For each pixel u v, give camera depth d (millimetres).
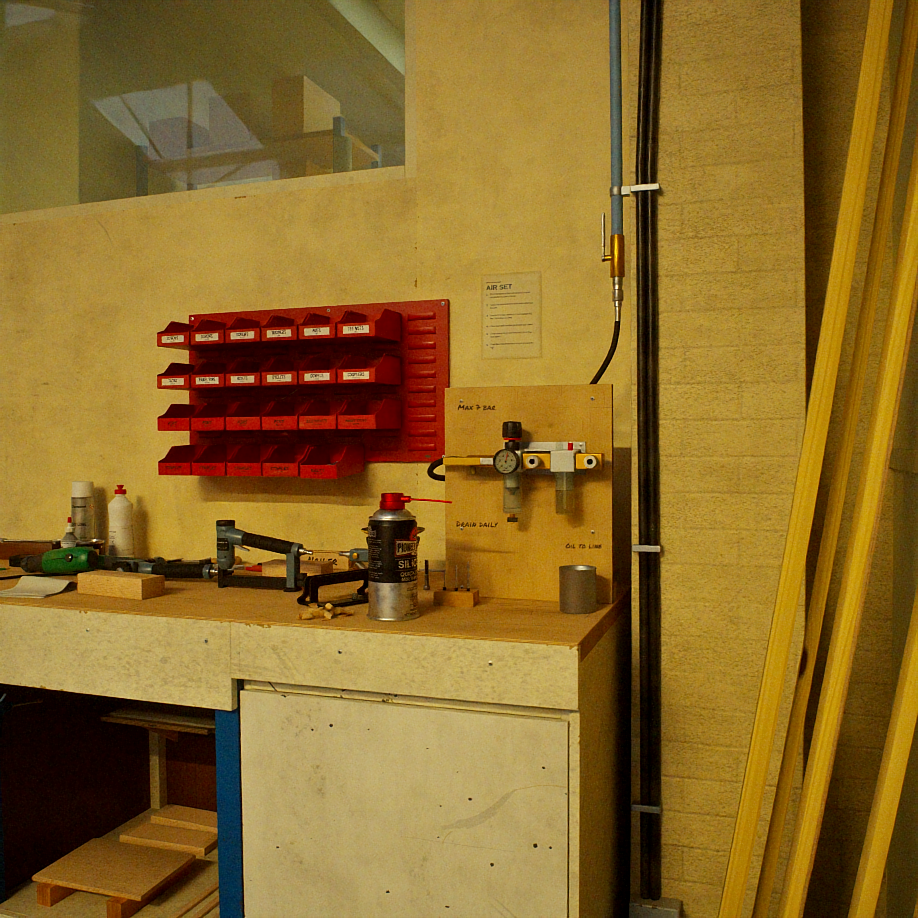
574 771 1549
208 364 2457
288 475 2298
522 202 2280
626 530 2208
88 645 1850
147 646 1802
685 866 1878
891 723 1225
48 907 2011
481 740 1602
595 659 1687
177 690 1781
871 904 1197
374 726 1669
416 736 1642
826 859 2067
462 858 1617
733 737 1844
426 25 2356
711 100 1840
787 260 1798
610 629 1850
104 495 2710
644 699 1878
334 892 1701
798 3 1781
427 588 2074
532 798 1573
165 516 2639
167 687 1788
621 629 1992
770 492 1815
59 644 1875
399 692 1627
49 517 2779
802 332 1791
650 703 1877
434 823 1633
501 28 2290
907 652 1209
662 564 1886
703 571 1860
